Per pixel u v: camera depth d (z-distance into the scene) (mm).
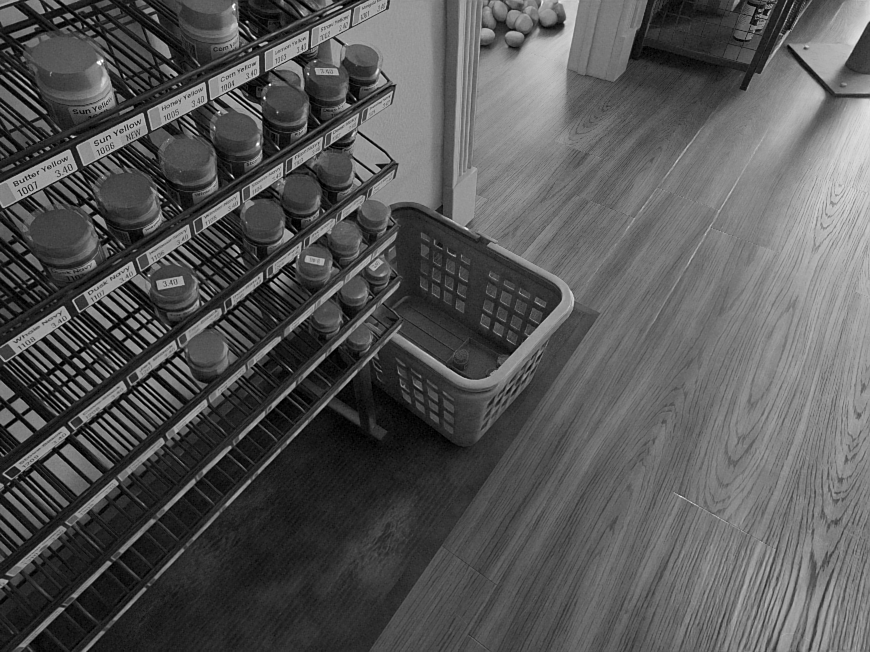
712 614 905
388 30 968
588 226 1529
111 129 294
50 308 313
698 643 878
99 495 414
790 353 1248
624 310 1330
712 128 1853
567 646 875
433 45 1095
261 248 446
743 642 879
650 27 2158
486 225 1531
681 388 1187
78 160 290
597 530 992
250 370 1077
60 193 341
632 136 1821
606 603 915
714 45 2057
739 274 1410
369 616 897
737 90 2019
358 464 1067
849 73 2079
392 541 974
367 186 516
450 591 926
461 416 976
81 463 836
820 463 1076
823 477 1058
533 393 1174
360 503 1018
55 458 793
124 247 338
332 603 909
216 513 559
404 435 1108
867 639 882
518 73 2100
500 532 990
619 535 987
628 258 1447
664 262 1437
